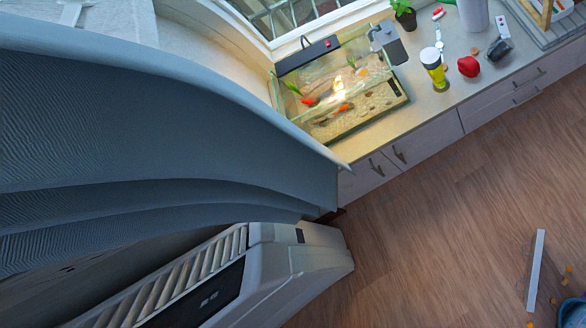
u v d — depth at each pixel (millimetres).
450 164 1520
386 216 1390
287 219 866
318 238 1101
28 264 556
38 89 447
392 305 1203
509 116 1652
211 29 986
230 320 836
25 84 444
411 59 1305
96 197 512
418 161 1431
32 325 893
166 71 468
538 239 1069
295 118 908
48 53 411
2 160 429
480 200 1436
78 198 504
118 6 673
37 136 440
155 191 547
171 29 909
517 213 1408
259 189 699
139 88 490
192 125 526
